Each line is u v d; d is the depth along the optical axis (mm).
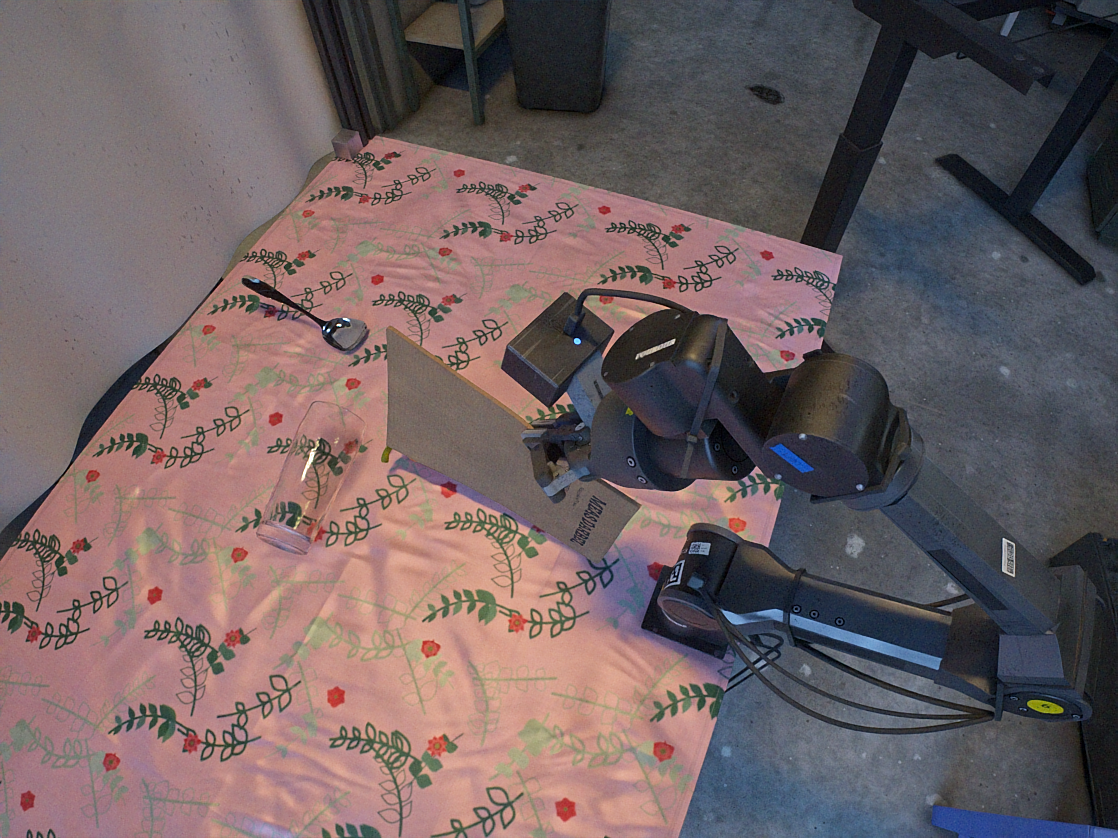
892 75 1142
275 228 1037
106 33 675
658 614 690
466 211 1038
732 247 979
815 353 336
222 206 959
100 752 630
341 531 760
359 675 674
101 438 838
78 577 735
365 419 840
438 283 958
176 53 776
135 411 859
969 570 343
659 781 613
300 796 612
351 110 1072
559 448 523
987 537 345
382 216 1040
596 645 685
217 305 954
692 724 640
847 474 314
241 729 646
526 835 591
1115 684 1157
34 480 776
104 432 843
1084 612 373
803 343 881
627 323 908
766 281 942
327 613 710
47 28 600
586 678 667
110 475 807
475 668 676
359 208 1052
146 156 783
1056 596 361
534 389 437
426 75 2473
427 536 754
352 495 784
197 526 768
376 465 805
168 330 919
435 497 780
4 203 641
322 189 1083
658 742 632
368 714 653
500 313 924
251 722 649
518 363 427
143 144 773
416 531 758
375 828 596
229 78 859
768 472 367
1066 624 359
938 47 1019
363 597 718
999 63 934
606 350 885
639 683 663
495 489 716
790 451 321
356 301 946
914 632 476
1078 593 375
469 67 2188
